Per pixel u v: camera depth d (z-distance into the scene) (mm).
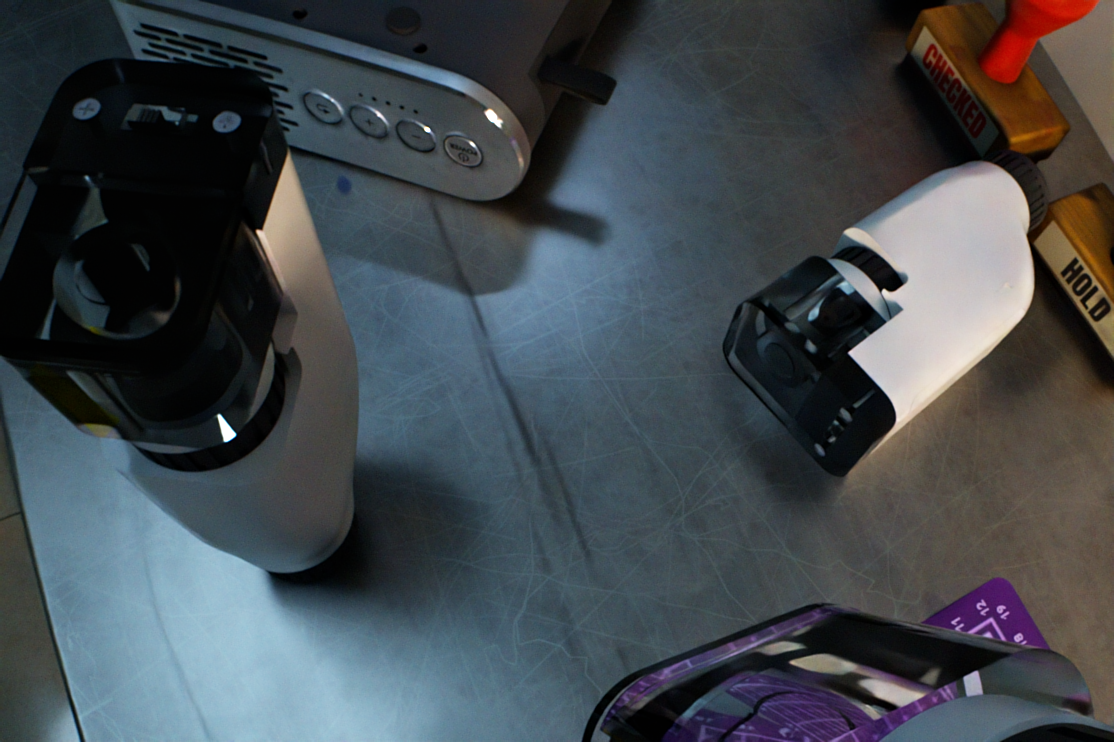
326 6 197
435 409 228
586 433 237
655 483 238
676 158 260
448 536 223
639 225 253
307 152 233
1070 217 265
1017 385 273
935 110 290
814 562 245
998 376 272
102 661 197
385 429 224
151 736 197
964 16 274
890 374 222
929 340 227
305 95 210
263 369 133
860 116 281
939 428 263
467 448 228
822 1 289
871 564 249
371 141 223
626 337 245
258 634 207
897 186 278
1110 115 305
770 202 265
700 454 243
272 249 124
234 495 147
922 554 253
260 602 209
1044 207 260
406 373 228
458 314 234
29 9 220
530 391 235
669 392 245
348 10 199
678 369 247
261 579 210
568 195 249
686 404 245
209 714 201
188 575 205
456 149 220
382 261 232
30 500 199
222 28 190
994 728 51
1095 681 259
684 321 250
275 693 206
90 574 199
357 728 209
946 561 255
